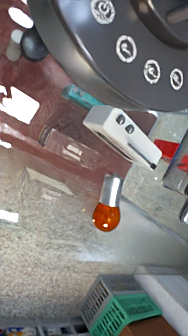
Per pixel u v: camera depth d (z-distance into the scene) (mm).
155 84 98
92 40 75
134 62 88
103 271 1658
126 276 1841
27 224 1147
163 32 83
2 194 1017
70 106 604
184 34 85
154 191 1672
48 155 617
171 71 102
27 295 1311
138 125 770
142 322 1310
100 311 1444
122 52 83
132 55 86
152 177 1601
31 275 1276
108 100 111
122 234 1628
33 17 85
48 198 1167
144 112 765
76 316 1685
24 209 1108
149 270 1850
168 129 1526
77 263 1463
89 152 566
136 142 353
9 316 1286
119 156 768
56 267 1368
